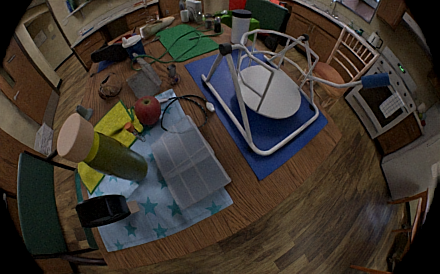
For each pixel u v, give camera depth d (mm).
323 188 885
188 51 462
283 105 299
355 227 635
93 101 370
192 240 208
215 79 390
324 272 476
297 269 567
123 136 304
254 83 328
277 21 700
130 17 1238
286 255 654
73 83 1600
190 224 224
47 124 1017
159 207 236
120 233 196
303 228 749
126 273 512
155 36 561
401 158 517
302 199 863
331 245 615
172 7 1498
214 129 319
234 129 317
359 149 1027
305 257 614
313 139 307
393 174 634
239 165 281
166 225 220
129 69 436
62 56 2142
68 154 86
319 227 729
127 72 428
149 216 224
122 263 156
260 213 234
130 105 353
